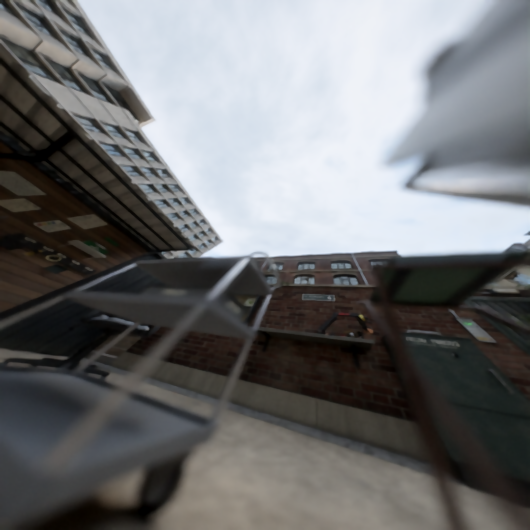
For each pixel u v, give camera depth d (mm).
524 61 112
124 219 2300
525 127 95
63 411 345
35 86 1149
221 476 451
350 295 2392
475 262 410
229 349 1892
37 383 476
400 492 566
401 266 460
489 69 140
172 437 298
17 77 1110
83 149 1507
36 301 1582
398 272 512
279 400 1337
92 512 287
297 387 1408
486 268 438
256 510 365
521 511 156
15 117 1385
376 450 953
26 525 248
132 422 363
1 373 495
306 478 528
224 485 419
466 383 1043
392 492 555
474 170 212
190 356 1898
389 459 851
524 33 121
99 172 1698
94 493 322
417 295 602
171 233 2325
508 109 108
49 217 1700
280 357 1690
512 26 127
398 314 1927
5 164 1484
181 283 1006
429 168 311
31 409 325
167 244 2525
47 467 172
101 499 313
